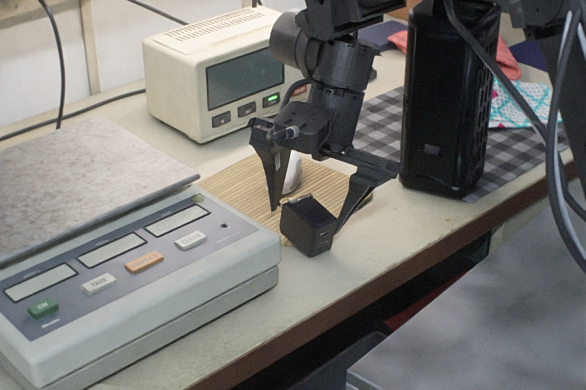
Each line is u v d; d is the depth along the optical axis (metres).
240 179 1.117
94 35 1.318
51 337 0.756
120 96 1.327
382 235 1.017
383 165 0.940
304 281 0.943
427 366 0.818
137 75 1.401
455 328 0.864
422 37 0.994
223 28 1.230
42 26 1.252
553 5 0.677
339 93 0.932
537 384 0.795
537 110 1.284
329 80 0.921
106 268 0.842
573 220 1.028
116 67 1.368
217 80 1.170
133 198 0.911
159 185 0.934
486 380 0.801
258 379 1.919
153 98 1.236
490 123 1.232
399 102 1.313
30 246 0.840
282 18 0.966
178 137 1.224
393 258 0.978
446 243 1.022
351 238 1.012
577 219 1.030
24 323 0.772
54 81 1.301
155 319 0.813
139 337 0.814
